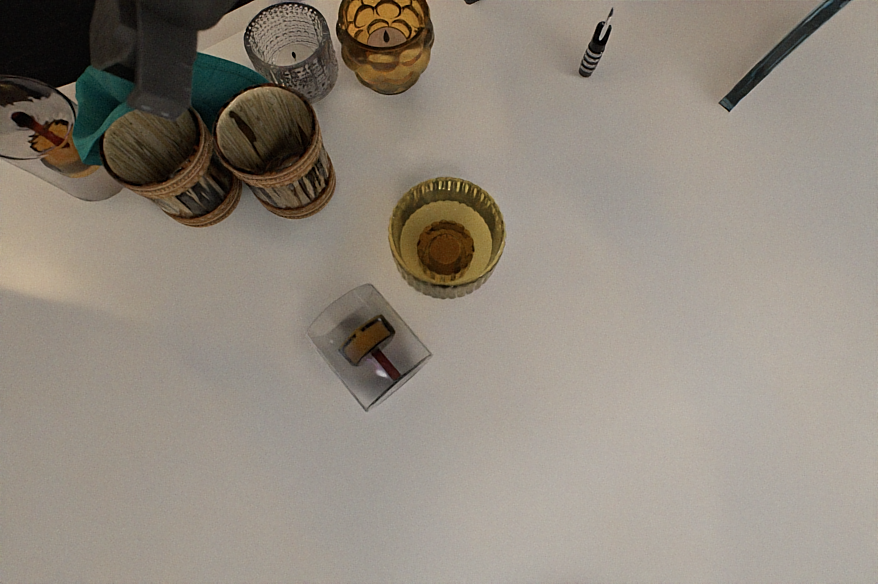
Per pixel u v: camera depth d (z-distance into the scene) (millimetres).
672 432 430
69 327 441
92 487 412
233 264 456
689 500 418
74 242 458
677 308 454
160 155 440
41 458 417
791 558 410
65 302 446
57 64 1002
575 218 472
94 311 444
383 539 408
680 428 431
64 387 429
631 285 458
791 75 511
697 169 485
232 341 441
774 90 507
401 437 425
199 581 397
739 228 473
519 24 518
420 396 433
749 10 527
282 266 456
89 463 416
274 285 452
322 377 435
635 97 502
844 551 413
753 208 478
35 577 399
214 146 376
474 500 415
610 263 463
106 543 403
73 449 418
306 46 476
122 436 421
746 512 416
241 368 436
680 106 501
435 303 451
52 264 453
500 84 502
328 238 463
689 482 421
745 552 410
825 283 462
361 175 477
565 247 465
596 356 443
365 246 462
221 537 405
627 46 515
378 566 403
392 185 476
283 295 450
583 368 441
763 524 415
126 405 427
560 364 441
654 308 454
